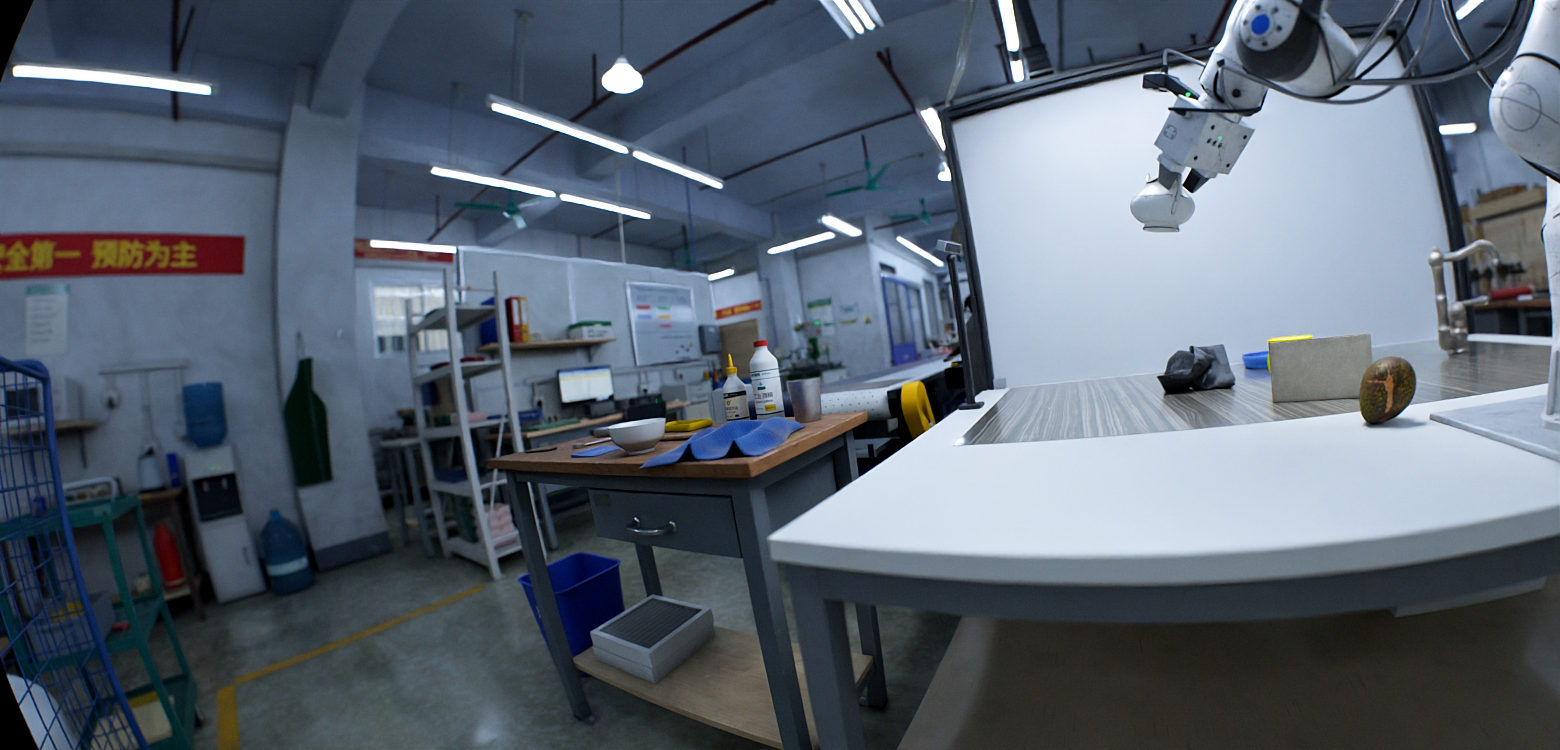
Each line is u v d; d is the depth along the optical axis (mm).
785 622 744
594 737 1010
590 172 4522
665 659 1061
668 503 800
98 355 1082
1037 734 656
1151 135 1252
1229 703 574
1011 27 1759
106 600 446
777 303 8263
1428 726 319
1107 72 1258
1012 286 1537
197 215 1647
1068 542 359
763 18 3189
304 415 2160
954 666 897
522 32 2708
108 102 916
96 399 1060
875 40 3124
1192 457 492
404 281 4814
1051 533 384
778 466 803
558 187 4564
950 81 4432
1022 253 1508
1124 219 1331
